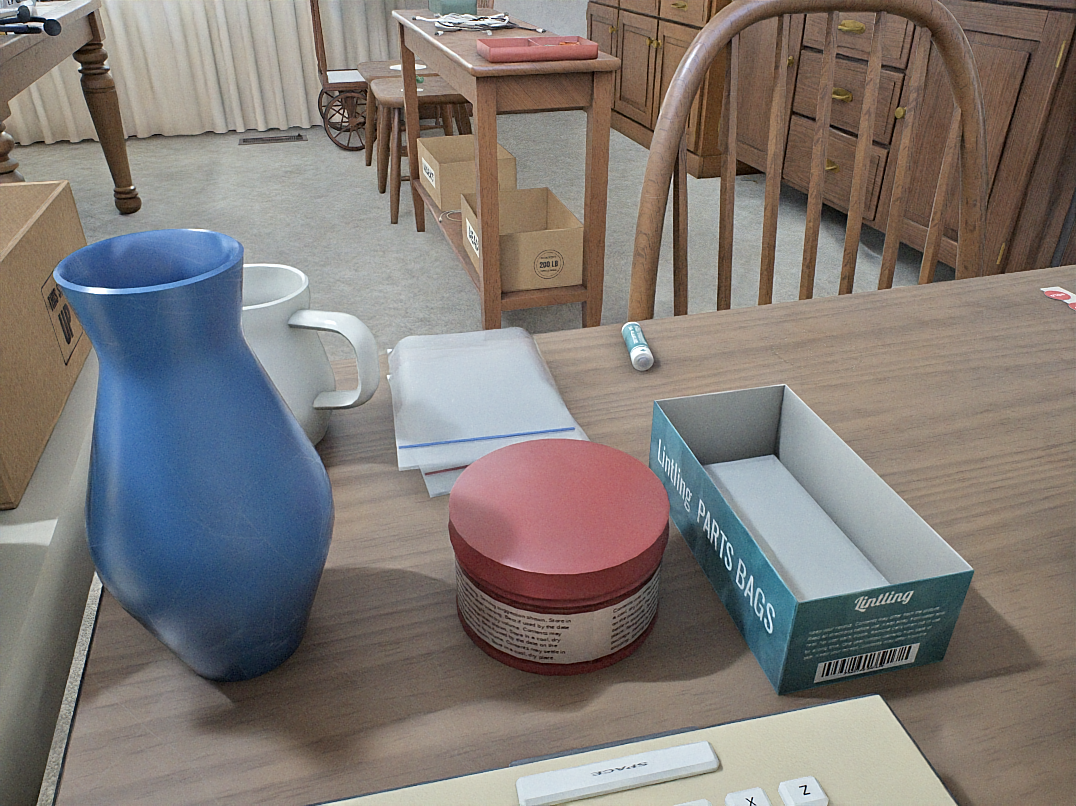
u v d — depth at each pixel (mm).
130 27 4046
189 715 317
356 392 436
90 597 1407
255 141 4239
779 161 764
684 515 402
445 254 2833
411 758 301
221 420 273
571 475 357
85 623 1354
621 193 3462
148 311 247
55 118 4133
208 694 325
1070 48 1839
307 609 331
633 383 542
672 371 557
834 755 255
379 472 455
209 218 3168
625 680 331
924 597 316
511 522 329
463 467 455
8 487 420
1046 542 405
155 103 4216
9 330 445
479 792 244
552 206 2284
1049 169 1981
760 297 818
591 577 308
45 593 378
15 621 358
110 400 268
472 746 305
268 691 326
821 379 548
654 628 356
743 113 3160
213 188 3508
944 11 742
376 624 357
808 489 429
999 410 514
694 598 371
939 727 312
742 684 330
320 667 337
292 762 299
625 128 4343
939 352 582
